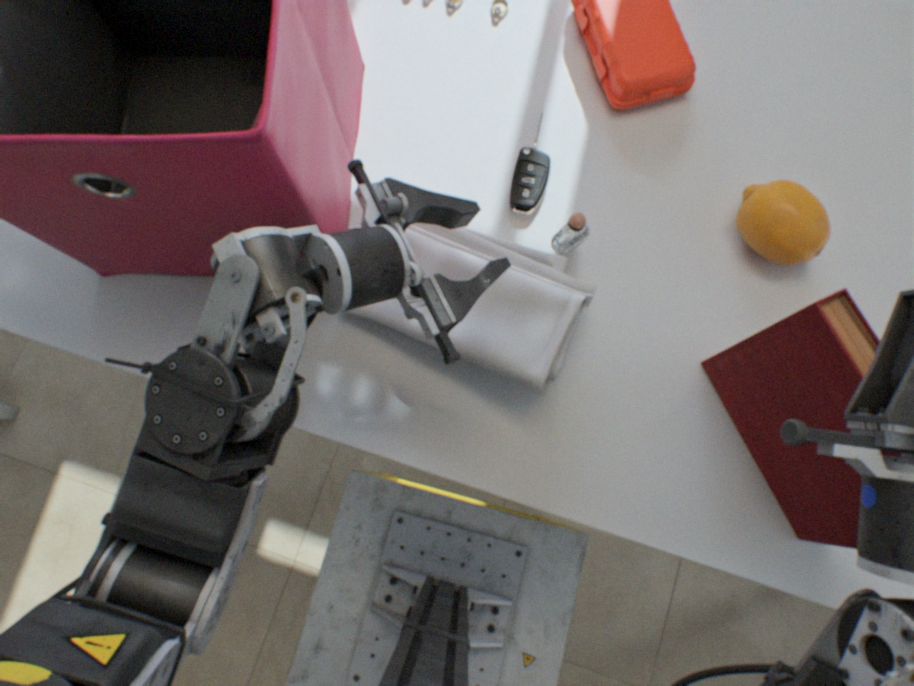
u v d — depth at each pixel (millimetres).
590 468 592
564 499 586
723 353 560
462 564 862
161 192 438
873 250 638
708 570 1301
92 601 338
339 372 617
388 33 705
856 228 644
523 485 590
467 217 509
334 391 613
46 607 289
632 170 662
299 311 362
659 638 1272
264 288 368
